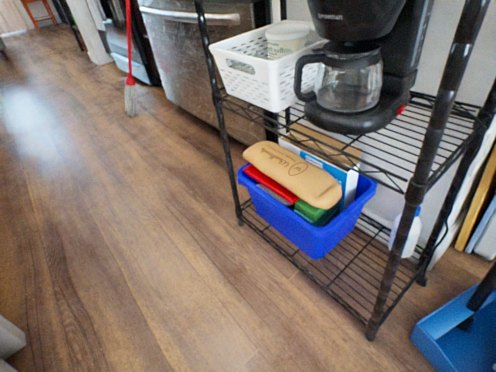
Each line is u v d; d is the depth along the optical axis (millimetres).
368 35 422
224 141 829
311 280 845
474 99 555
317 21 446
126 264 970
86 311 854
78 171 1459
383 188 829
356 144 833
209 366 701
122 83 2454
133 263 970
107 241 1062
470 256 843
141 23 1918
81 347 775
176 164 1402
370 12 394
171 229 1072
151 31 1519
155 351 743
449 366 601
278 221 846
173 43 1375
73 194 1313
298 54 559
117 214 1172
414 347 681
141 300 860
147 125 1771
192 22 1061
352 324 736
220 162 1371
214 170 1327
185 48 1303
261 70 566
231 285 864
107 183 1348
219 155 1418
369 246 910
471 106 548
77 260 1009
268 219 907
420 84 619
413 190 406
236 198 963
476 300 632
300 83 511
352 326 732
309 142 869
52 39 4548
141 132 1708
